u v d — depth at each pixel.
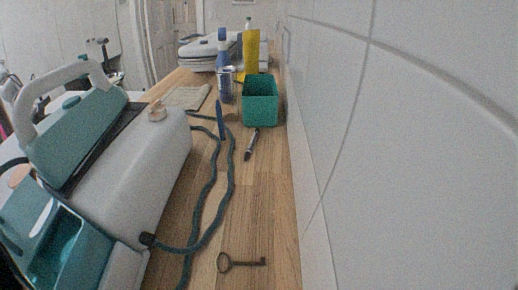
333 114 0.143
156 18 2.051
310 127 0.223
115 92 0.287
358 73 0.100
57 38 0.818
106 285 0.068
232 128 0.497
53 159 0.112
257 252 0.212
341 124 0.125
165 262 0.171
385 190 0.064
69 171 0.135
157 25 2.108
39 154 0.093
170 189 0.272
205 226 0.244
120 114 0.288
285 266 0.192
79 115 0.179
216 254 0.202
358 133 0.098
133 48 1.842
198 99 0.614
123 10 1.593
